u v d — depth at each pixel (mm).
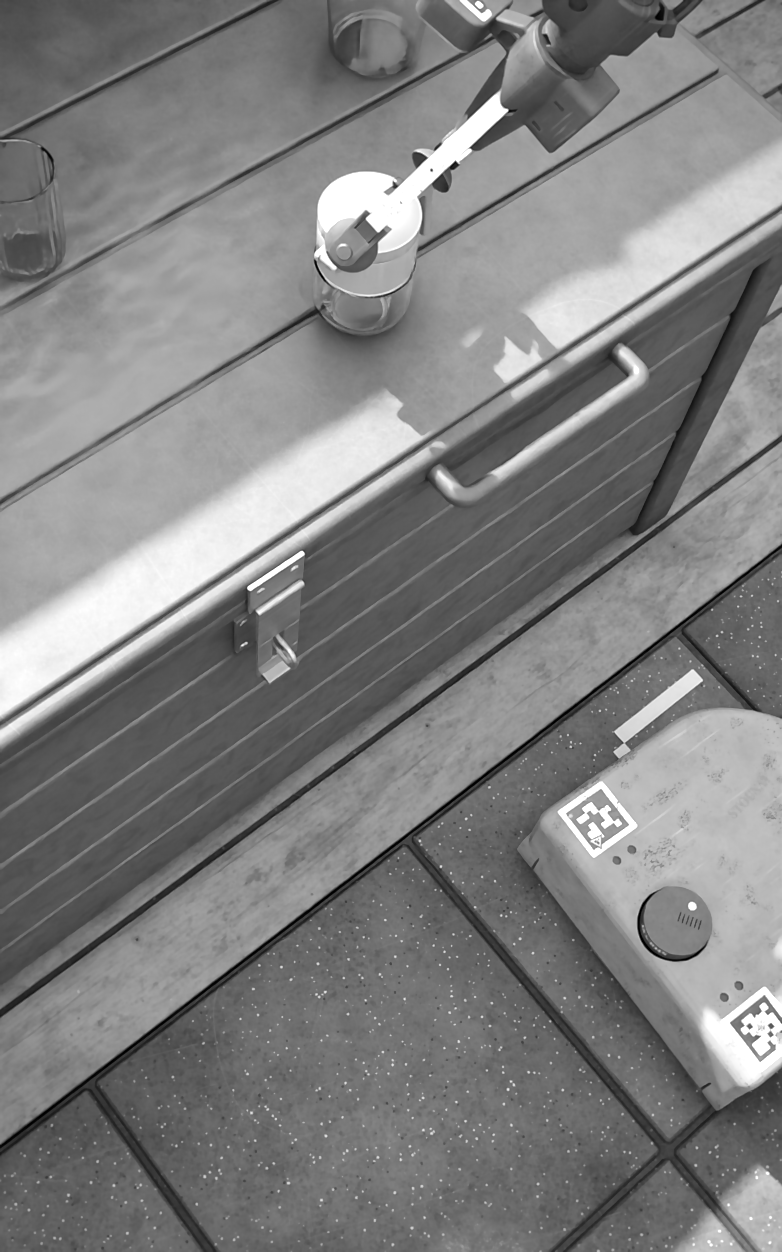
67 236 1245
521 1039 1620
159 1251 1498
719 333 1510
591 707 1795
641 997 1581
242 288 1237
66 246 1240
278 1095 1573
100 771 1284
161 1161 1535
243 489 1156
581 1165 1569
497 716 1779
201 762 1447
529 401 1231
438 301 1249
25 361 1189
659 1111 1599
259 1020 1605
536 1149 1572
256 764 1573
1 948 1471
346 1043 1602
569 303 1260
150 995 1605
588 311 1258
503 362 1228
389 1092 1584
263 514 1148
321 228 1126
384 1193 1540
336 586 1329
